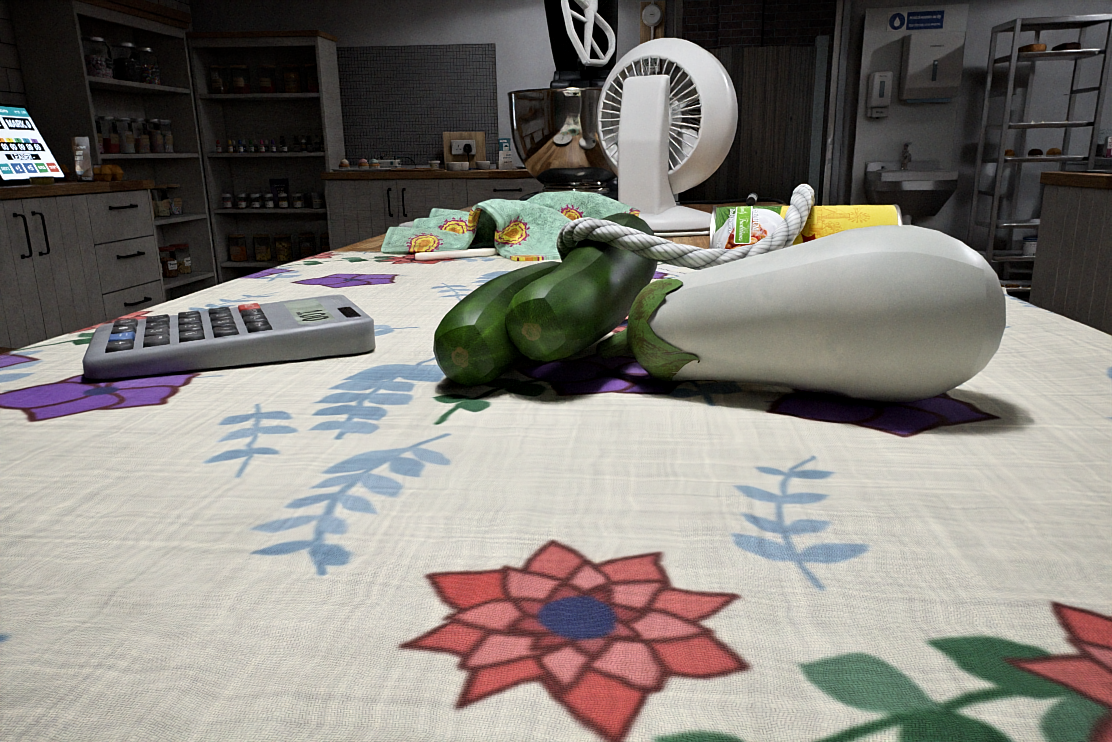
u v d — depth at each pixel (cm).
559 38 154.7
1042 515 26.1
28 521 26.9
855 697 17.7
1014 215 484.7
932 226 508.1
